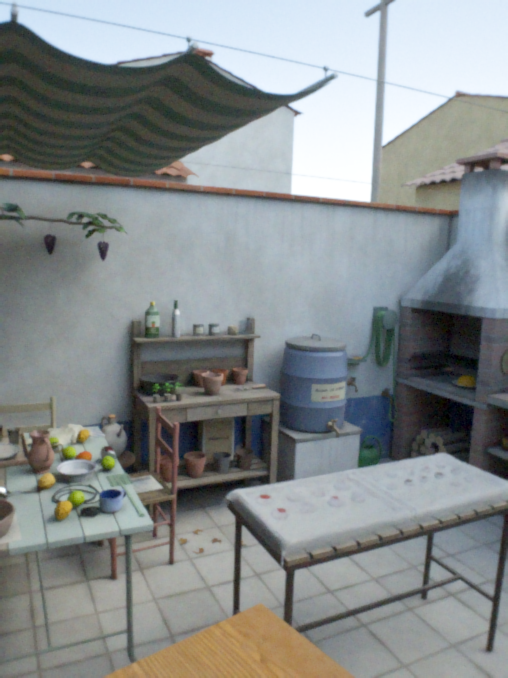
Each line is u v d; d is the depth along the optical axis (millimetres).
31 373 3428
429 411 4791
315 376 3784
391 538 1945
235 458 3991
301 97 1720
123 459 3450
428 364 4702
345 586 2881
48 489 2312
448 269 4307
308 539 1818
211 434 3850
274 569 3029
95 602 2669
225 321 3975
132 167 2961
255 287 4043
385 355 4619
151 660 1021
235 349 4043
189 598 2737
